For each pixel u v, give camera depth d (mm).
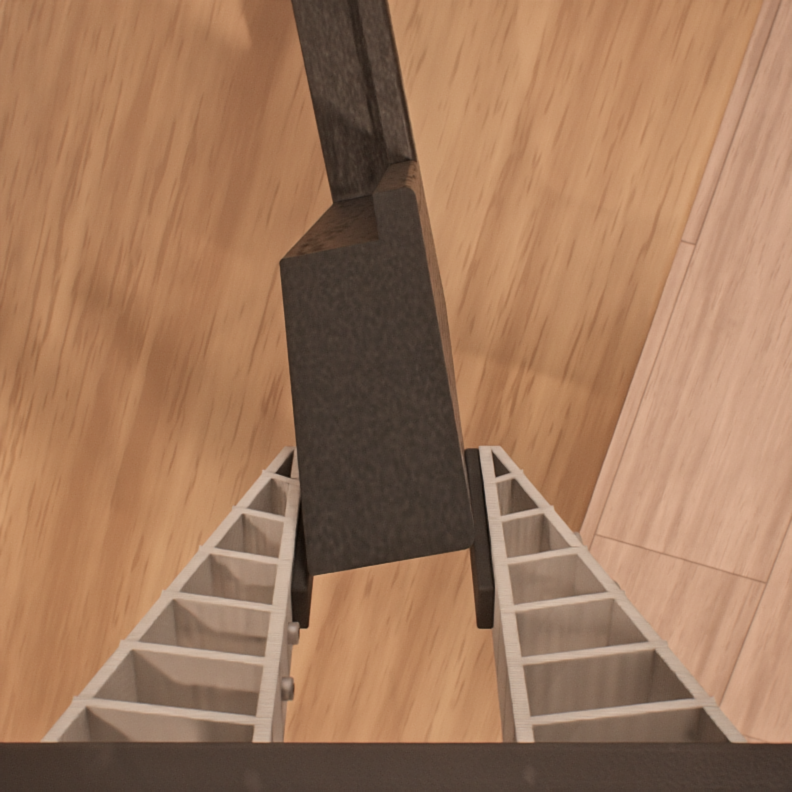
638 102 304
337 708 342
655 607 1286
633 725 126
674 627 1291
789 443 1244
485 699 340
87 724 128
